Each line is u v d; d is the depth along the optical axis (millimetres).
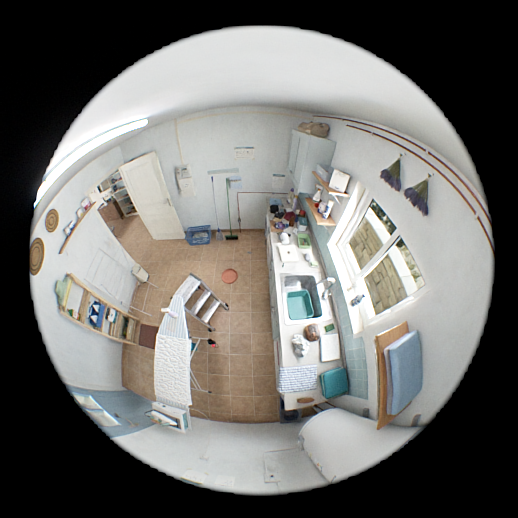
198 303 1704
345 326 1124
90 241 1043
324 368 1010
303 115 1308
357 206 1111
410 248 580
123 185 2895
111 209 3053
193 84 221
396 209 580
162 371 892
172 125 1228
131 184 1718
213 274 2561
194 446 392
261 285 2485
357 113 461
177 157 1709
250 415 1230
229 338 1940
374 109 248
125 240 2989
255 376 1623
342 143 954
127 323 1672
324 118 1079
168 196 2110
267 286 2479
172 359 990
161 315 2015
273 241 1866
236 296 2345
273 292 1899
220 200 2536
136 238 3035
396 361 308
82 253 883
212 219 2893
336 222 1342
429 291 407
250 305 2268
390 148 463
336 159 1135
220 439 636
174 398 746
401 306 629
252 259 2793
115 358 1151
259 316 2169
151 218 2459
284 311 1344
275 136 1625
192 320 2044
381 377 341
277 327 1549
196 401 1274
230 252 2868
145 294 2191
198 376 1535
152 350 1628
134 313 1932
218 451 406
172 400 726
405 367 274
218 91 408
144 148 1371
